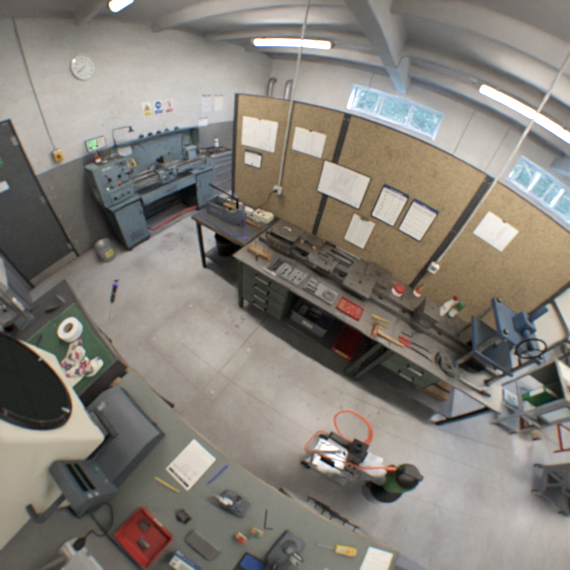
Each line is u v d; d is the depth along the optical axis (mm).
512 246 1145
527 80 864
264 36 1877
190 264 2777
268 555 551
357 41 1512
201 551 532
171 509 640
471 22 586
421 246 1645
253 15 1467
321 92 3468
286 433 1645
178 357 1951
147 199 2556
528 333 945
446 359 1390
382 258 1950
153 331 2077
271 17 1488
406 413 1834
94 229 2614
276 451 1532
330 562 554
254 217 2070
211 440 1515
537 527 847
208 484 752
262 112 1657
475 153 2646
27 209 1627
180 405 1659
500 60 854
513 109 1492
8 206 1410
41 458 248
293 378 1997
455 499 1223
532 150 1997
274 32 1789
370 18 768
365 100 3156
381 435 1681
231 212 2014
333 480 1372
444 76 1755
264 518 681
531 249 1053
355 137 1418
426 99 2591
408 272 1864
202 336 2147
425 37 1097
